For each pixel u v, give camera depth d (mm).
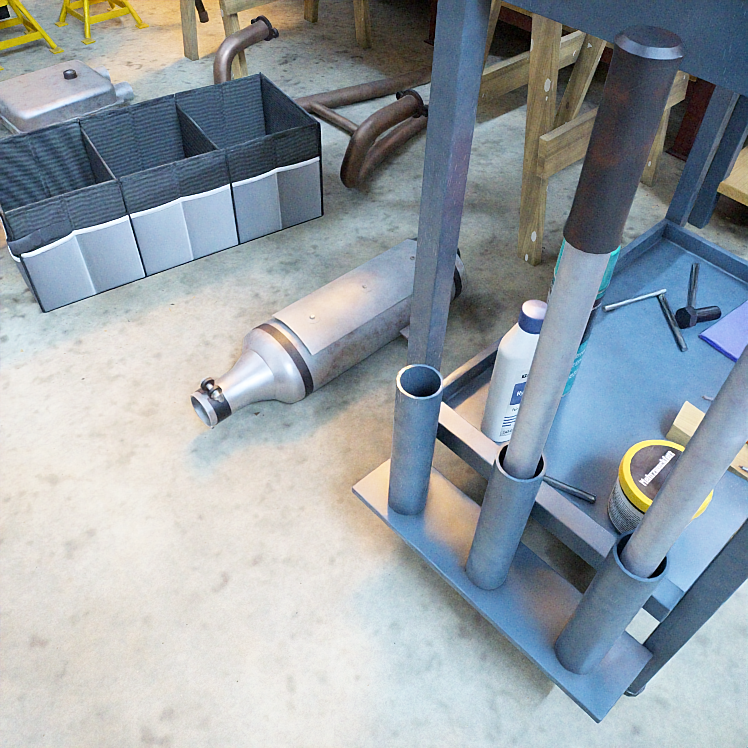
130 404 1094
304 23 2150
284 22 2151
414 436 722
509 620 755
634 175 395
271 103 1441
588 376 965
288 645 846
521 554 809
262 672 823
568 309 475
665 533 516
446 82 550
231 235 1350
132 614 865
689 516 497
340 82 1877
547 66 1112
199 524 955
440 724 790
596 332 1025
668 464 759
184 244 1299
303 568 916
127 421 1071
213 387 986
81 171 1348
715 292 1099
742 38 382
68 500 972
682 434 874
